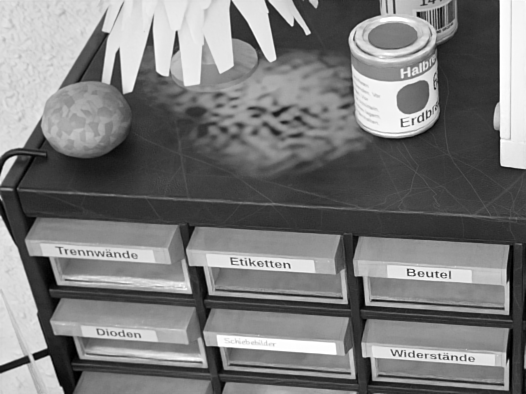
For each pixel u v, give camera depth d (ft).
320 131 1.544
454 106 1.572
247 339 1.549
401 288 1.549
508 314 1.521
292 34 1.713
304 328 1.548
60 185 1.485
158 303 1.582
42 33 2.022
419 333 1.534
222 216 1.467
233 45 1.668
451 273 1.433
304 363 1.642
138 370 1.665
